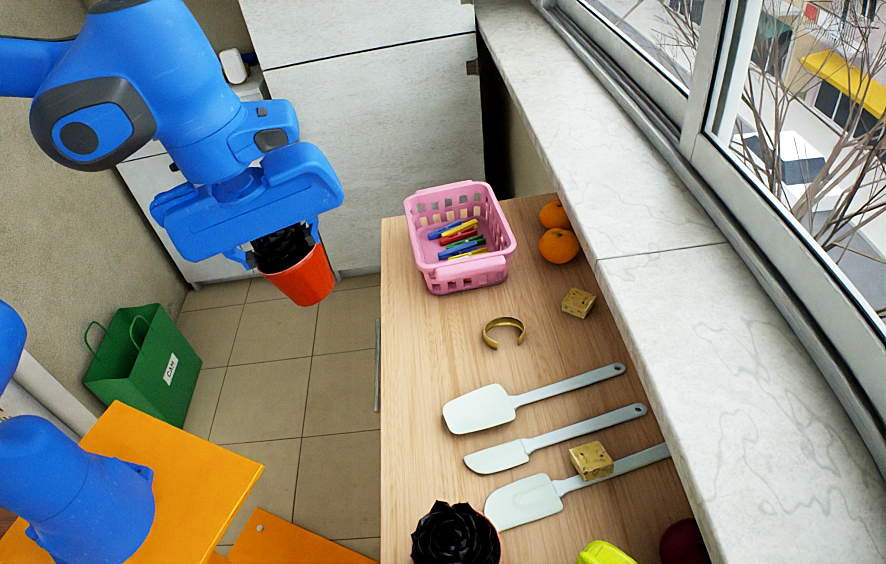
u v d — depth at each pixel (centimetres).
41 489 52.5
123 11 36.6
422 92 151.0
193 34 40.8
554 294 78.8
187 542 64.9
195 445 76.0
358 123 157.8
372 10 134.1
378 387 82.2
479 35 181.8
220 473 71.8
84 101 38.8
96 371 153.5
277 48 140.7
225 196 53.0
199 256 56.9
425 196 91.3
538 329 74.4
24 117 136.7
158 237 204.7
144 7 37.2
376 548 130.9
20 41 44.7
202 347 196.5
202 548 64.0
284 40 139.2
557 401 65.3
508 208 96.7
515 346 72.9
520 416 64.7
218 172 47.6
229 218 54.8
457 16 135.5
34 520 54.6
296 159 52.3
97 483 60.2
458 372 71.3
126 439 78.9
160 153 171.4
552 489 56.3
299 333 192.9
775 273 53.6
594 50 105.9
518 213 95.1
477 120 157.8
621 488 55.7
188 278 213.9
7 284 125.3
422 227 95.3
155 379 158.0
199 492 70.1
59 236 147.6
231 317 206.2
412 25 137.1
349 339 186.2
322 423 162.0
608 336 71.3
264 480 150.8
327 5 132.8
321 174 52.9
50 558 65.4
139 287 186.9
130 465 74.1
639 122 81.7
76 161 42.0
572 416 63.4
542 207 95.2
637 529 52.2
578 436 61.3
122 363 167.2
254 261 61.2
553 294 78.9
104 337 159.6
